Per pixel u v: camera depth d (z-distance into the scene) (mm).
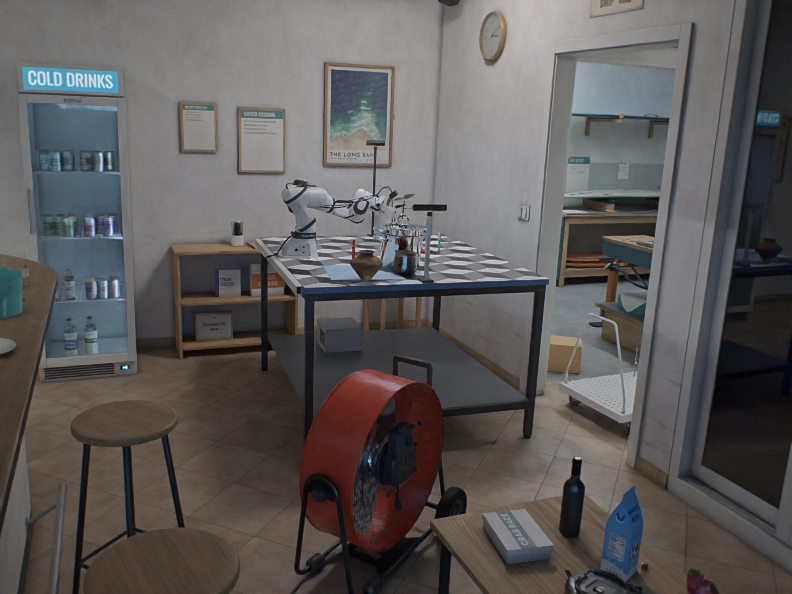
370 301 5778
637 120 8329
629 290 7740
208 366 4895
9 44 4448
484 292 3672
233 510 3135
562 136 4254
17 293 2209
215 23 4863
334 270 3729
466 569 2117
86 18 4571
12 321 2159
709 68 3096
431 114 5597
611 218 7799
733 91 2987
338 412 2540
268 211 5300
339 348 4576
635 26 3508
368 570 2758
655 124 8328
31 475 3353
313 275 3611
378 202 4443
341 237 4785
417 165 5653
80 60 4614
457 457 3721
